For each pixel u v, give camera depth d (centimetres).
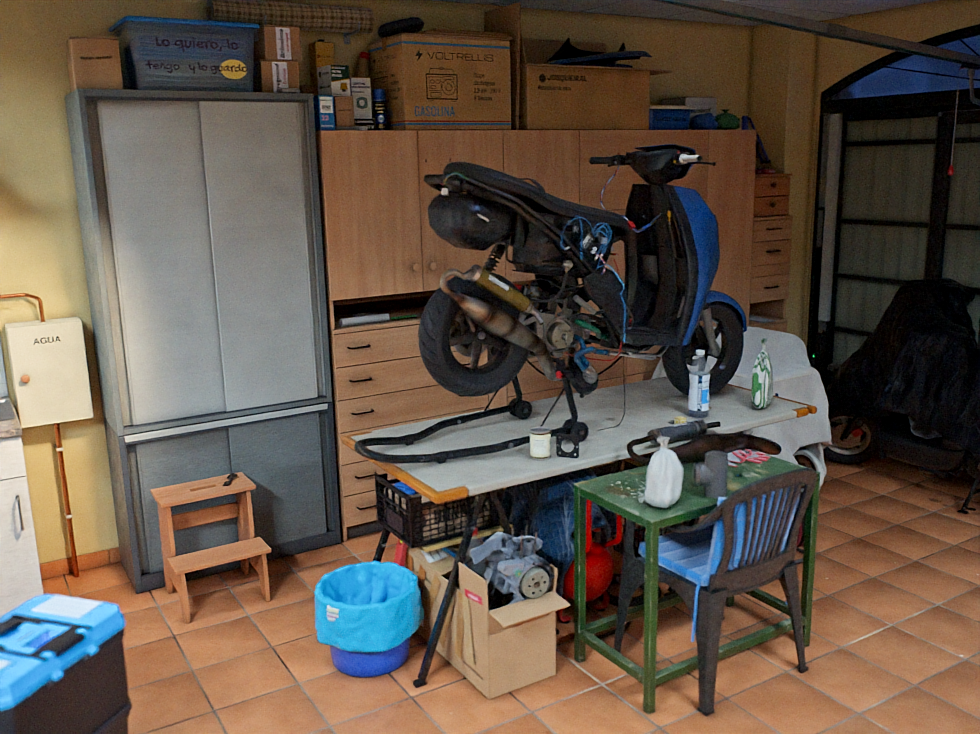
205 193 387.0
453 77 436.8
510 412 387.4
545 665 326.1
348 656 328.7
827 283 589.5
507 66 451.2
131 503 391.6
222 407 407.4
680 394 419.5
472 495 335.1
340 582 348.9
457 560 323.7
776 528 303.8
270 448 420.8
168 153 376.3
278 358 415.1
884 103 538.8
